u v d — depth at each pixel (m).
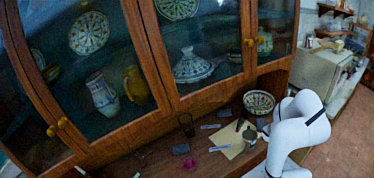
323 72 0.867
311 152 1.622
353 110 2.003
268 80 1.052
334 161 1.451
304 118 0.335
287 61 0.751
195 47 0.747
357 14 1.917
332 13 1.286
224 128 0.948
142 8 0.292
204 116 1.052
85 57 0.411
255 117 0.987
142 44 0.350
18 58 0.126
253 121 0.963
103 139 0.426
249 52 0.571
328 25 1.180
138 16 0.300
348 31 1.462
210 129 0.956
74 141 0.360
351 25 1.922
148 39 0.352
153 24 0.334
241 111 1.046
